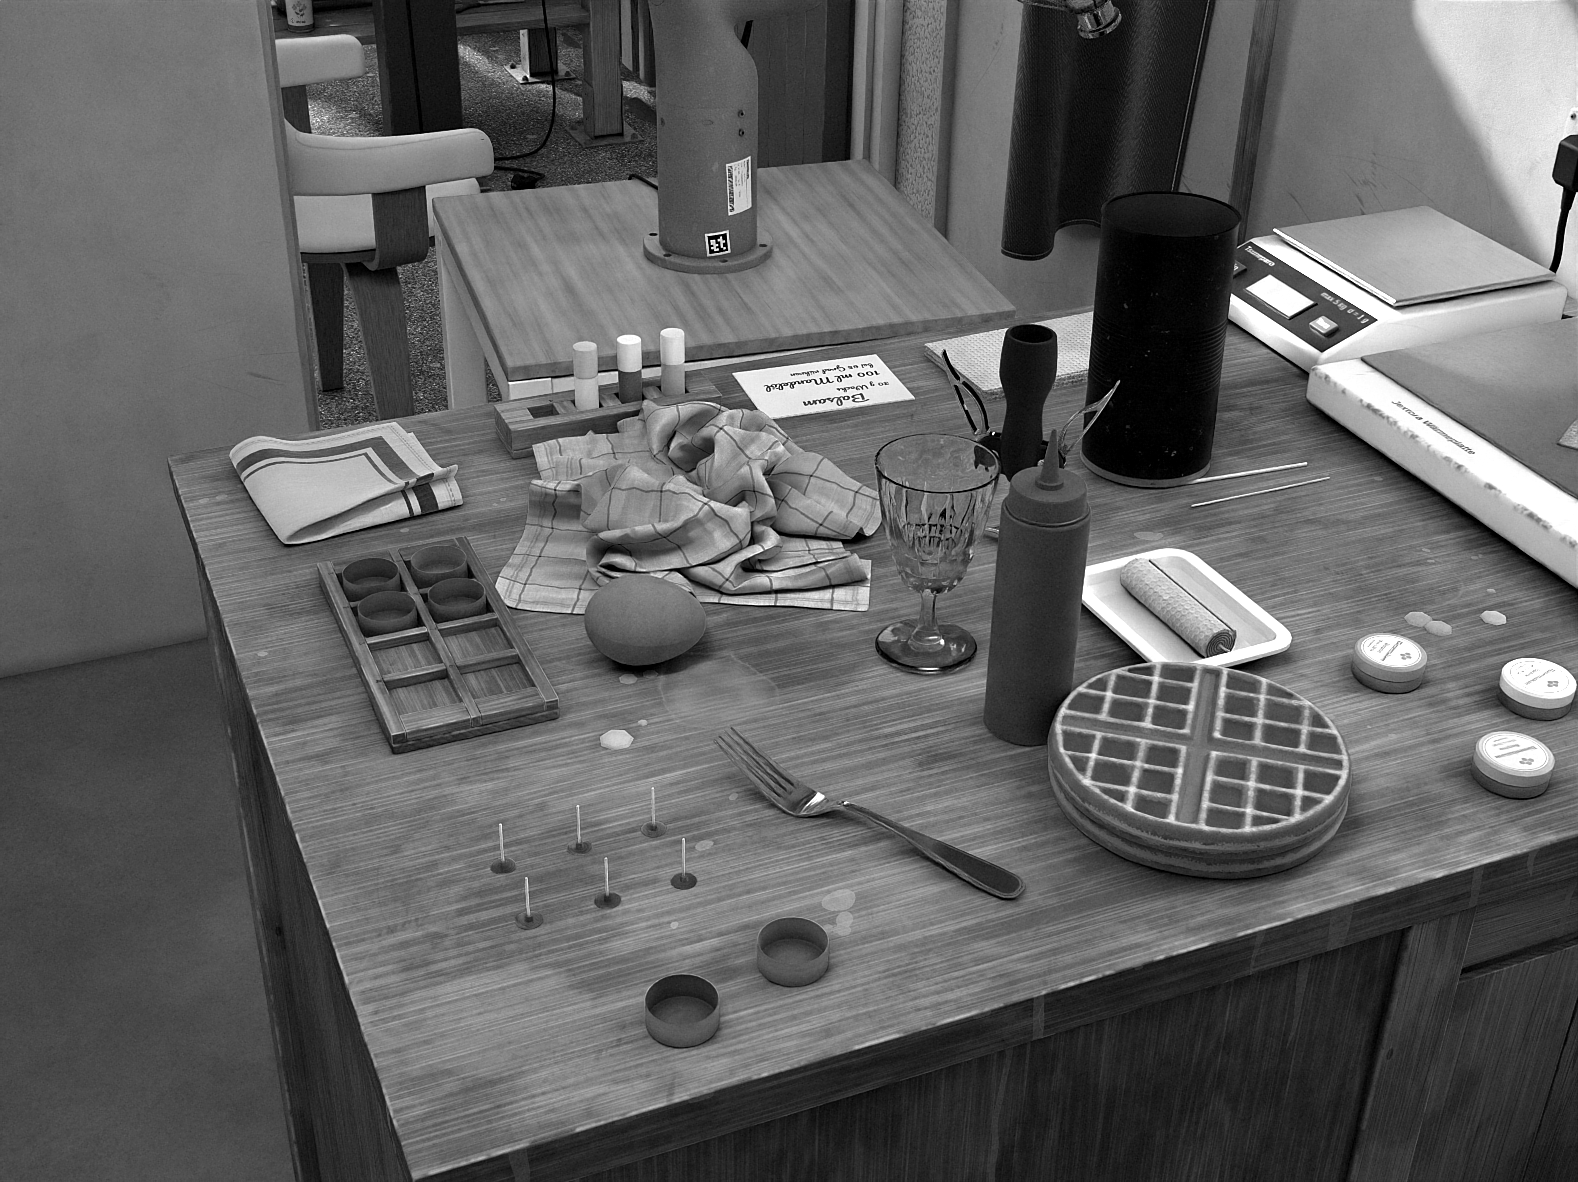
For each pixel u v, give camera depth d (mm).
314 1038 1616
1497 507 1446
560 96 5023
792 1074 1003
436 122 4361
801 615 1361
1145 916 1102
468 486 1508
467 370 2121
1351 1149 1261
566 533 1447
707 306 1827
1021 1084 1096
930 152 2981
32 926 2345
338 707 1259
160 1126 2084
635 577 1285
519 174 4431
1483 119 1921
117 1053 2172
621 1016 1028
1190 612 1321
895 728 1250
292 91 3283
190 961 2298
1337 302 1721
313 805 1173
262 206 2600
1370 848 1156
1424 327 1703
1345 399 1586
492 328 1777
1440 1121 1286
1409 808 1189
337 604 1332
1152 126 2398
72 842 2478
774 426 1538
